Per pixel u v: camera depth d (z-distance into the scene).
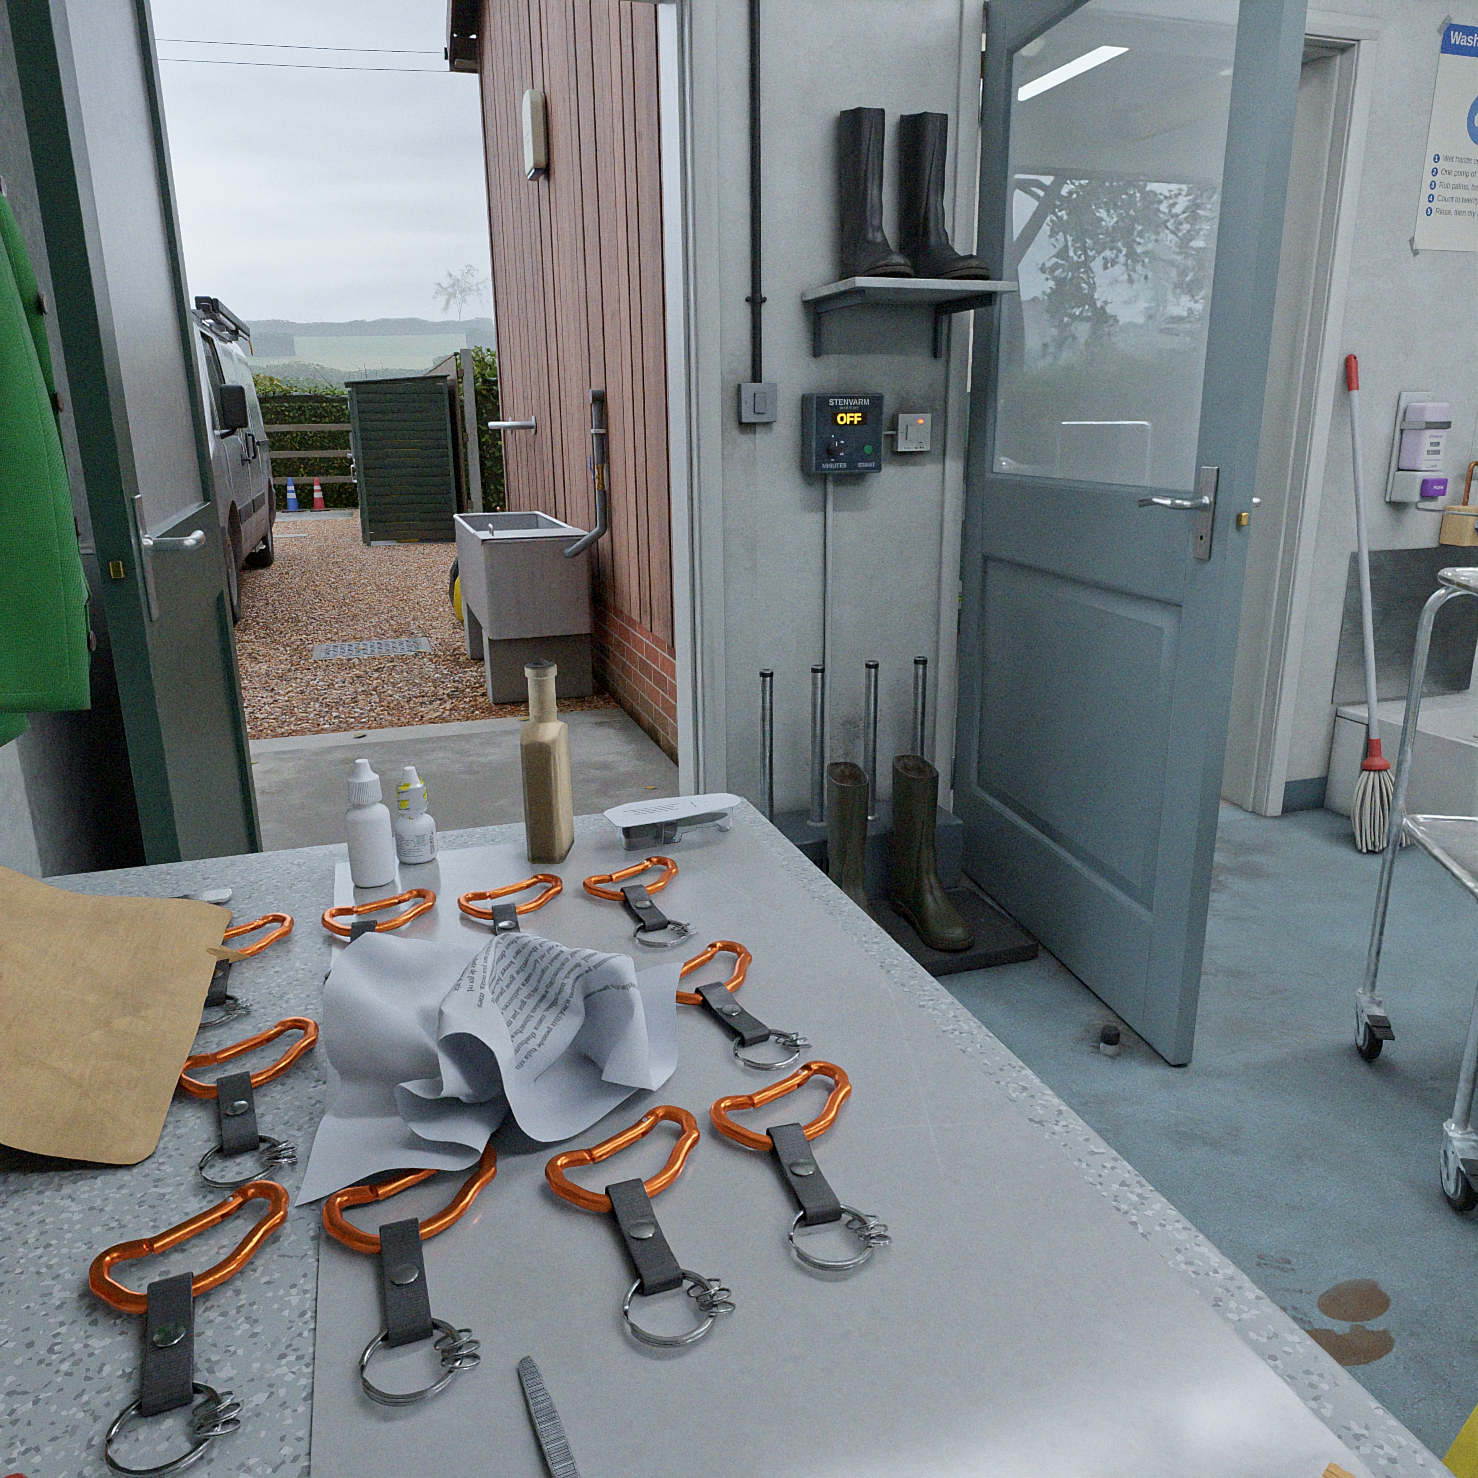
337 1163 0.406
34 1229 0.379
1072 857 2.416
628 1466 0.290
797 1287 0.349
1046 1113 0.437
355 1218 0.382
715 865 0.682
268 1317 0.341
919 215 2.482
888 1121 0.431
